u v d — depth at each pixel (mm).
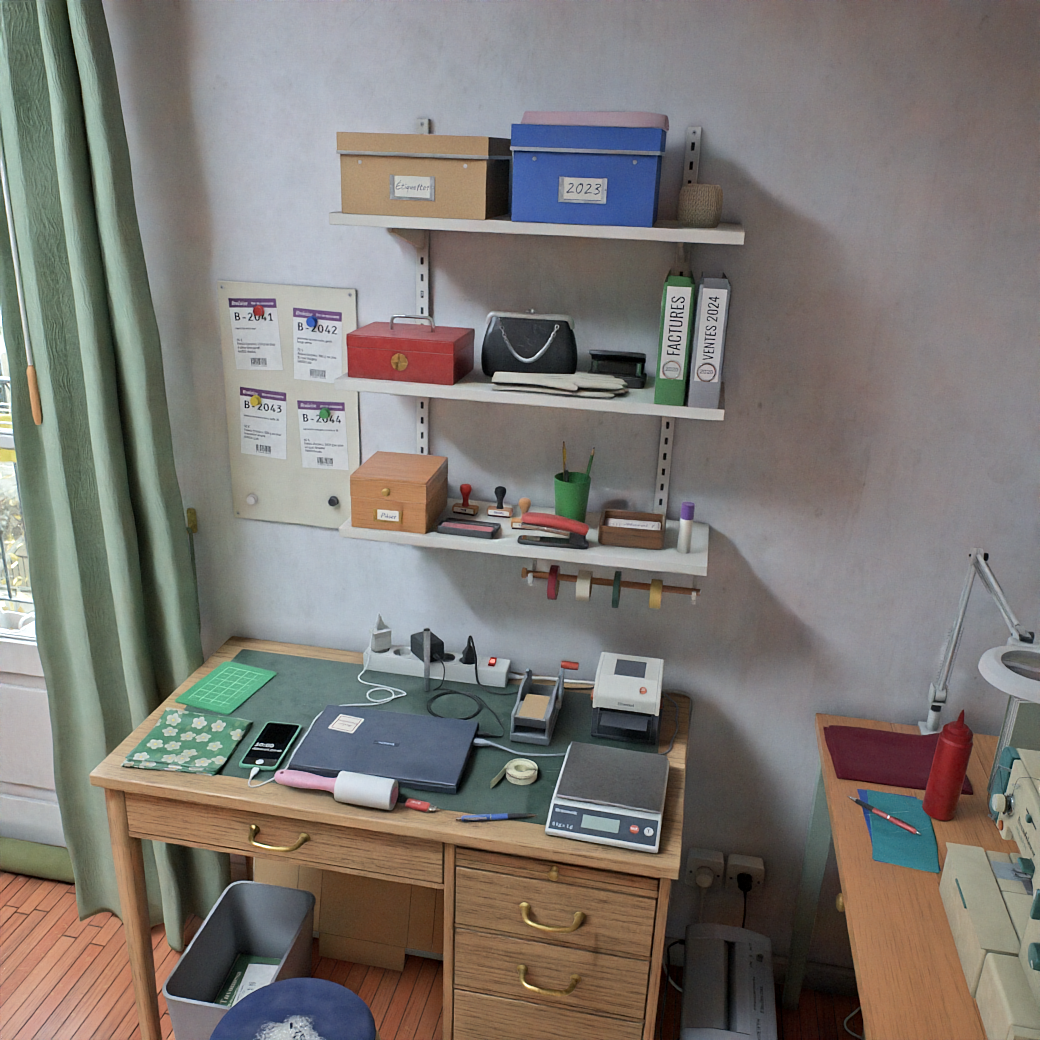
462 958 1763
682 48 1697
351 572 2181
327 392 2039
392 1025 2170
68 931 2396
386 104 1826
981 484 1848
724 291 1590
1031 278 1712
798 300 1801
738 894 2270
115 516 1933
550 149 1563
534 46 1743
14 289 1883
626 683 1892
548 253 1860
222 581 2257
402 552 2139
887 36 1631
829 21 1640
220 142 1912
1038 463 1815
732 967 1928
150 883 2327
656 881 1623
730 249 1794
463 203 1624
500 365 1818
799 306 1804
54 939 2371
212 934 2174
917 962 1410
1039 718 1719
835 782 1814
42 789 2616
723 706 2113
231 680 2079
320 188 1904
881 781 1811
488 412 1991
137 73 1898
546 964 1729
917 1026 1306
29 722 2534
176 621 2062
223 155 1919
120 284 1801
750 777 2159
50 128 1752
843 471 1891
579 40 1725
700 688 2109
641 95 1735
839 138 1697
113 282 1806
